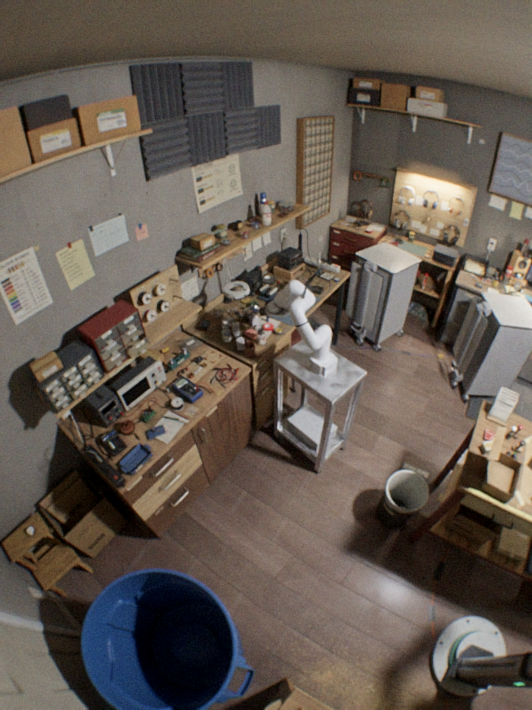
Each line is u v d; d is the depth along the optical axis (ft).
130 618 4.228
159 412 5.833
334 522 6.716
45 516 5.971
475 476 4.374
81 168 4.222
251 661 4.666
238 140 6.402
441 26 1.948
